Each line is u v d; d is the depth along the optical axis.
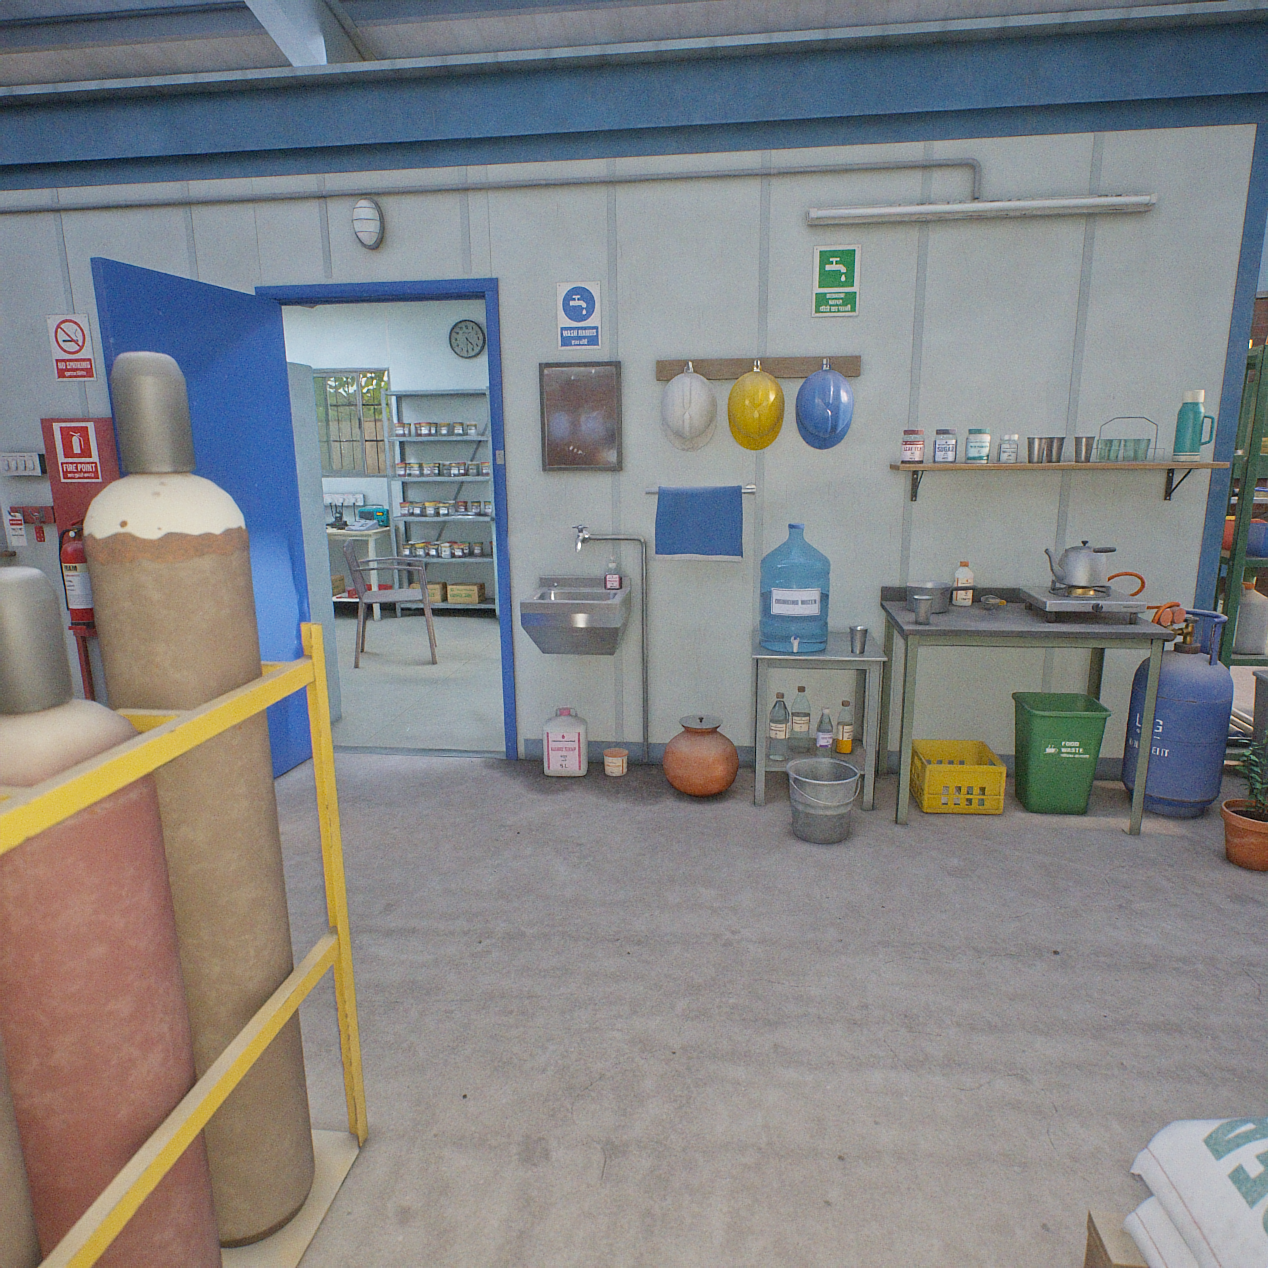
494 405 3.655
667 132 3.352
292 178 3.573
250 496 3.552
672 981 2.340
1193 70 3.039
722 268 3.437
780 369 3.471
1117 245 3.244
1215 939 2.507
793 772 3.250
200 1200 1.319
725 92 3.241
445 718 4.611
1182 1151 1.317
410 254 3.578
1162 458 3.383
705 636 3.769
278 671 1.482
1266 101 3.084
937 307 3.368
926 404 3.450
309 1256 1.557
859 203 3.324
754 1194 1.675
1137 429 3.372
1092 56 3.068
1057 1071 1.991
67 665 1.152
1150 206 3.167
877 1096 1.922
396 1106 1.908
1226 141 3.129
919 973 2.363
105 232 3.720
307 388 4.220
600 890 2.821
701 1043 2.097
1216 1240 1.199
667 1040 2.109
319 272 3.642
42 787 0.984
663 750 3.903
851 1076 1.983
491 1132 1.833
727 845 3.125
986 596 3.455
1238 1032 2.115
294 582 3.862
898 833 3.205
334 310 7.168
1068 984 2.308
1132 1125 1.833
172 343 3.109
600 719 3.914
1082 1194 1.667
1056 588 3.339
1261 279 6.722
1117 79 3.074
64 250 3.758
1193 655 3.253
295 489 3.843
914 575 3.600
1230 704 3.213
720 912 2.681
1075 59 3.077
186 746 1.212
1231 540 3.719
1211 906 2.683
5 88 3.484
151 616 1.306
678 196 3.401
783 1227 1.604
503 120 3.360
